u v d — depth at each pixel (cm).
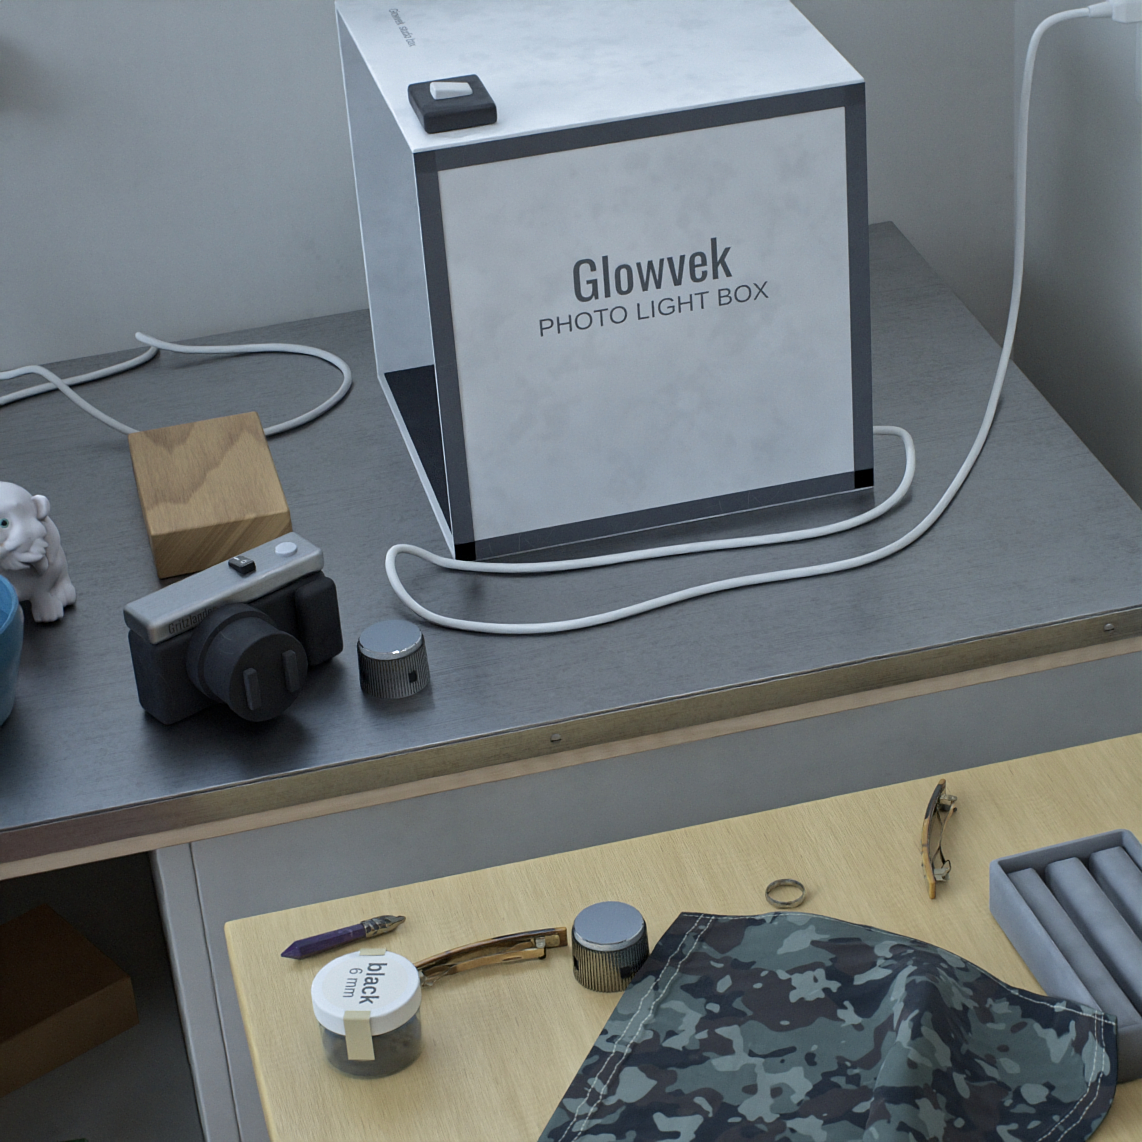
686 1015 133.4
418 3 169.6
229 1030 156.8
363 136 175.4
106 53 182.3
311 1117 129.4
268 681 148.1
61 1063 184.0
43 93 182.5
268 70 185.5
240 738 149.0
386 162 176.6
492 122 152.1
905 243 196.1
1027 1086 127.5
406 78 159.0
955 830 144.7
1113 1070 125.5
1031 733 160.7
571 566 161.1
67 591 161.3
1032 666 154.7
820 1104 127.4
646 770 155.4
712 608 156.9
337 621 153.5
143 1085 182.1
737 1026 132.4
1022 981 134.2
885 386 178.1
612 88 155.6
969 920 138.4
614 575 160.6
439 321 155.1
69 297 189.6
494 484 160.8
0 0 179.0
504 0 169.0
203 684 148.9
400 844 153.7
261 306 193.3
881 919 138.9
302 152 188.8
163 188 187.6
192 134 186.3
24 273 188.0
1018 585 156.8
